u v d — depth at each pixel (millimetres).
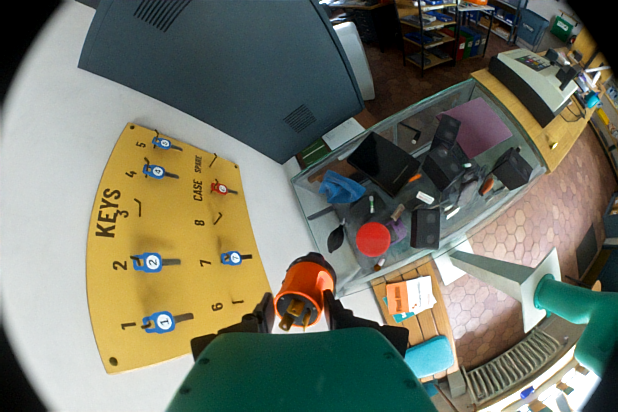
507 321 529
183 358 101
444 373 491
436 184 375
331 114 500
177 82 195
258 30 175
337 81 374
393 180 421
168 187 186
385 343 55
